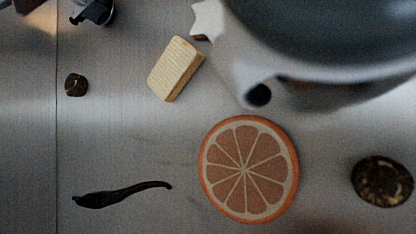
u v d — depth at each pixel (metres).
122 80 0.234
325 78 0.061
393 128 0.129
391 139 0.129
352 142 0.138
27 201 0.259
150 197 0.215
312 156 0.149
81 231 0.265
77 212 0.269
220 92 0.181
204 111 0.188
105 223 0.245
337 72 0.054
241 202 0.164
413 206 0.124
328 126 0.145
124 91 0.232
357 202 0.137
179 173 0.199
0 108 0.238
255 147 0.160
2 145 0.239
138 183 0.222
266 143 0.156
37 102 0.270
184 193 0.196
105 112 0.246
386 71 0.050
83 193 0.263
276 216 0.152
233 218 0.166
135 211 0.224
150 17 0.217
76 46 0.273
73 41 0.276
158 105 0.211
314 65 0.055
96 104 0.253
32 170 0.264
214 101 0.184
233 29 0.069
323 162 0.146
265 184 0.156
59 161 0.287
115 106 0.238
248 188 0.162
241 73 0.078
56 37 0.290
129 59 0.230
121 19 0.236
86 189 0.261
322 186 0.146
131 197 0.226
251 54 0.068
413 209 0.124
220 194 0.172
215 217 0.182
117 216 0.236
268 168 0.155
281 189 0.151
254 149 0.160
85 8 0.218
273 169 0.153
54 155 0.286
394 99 0.129
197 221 0.190
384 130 0.131
